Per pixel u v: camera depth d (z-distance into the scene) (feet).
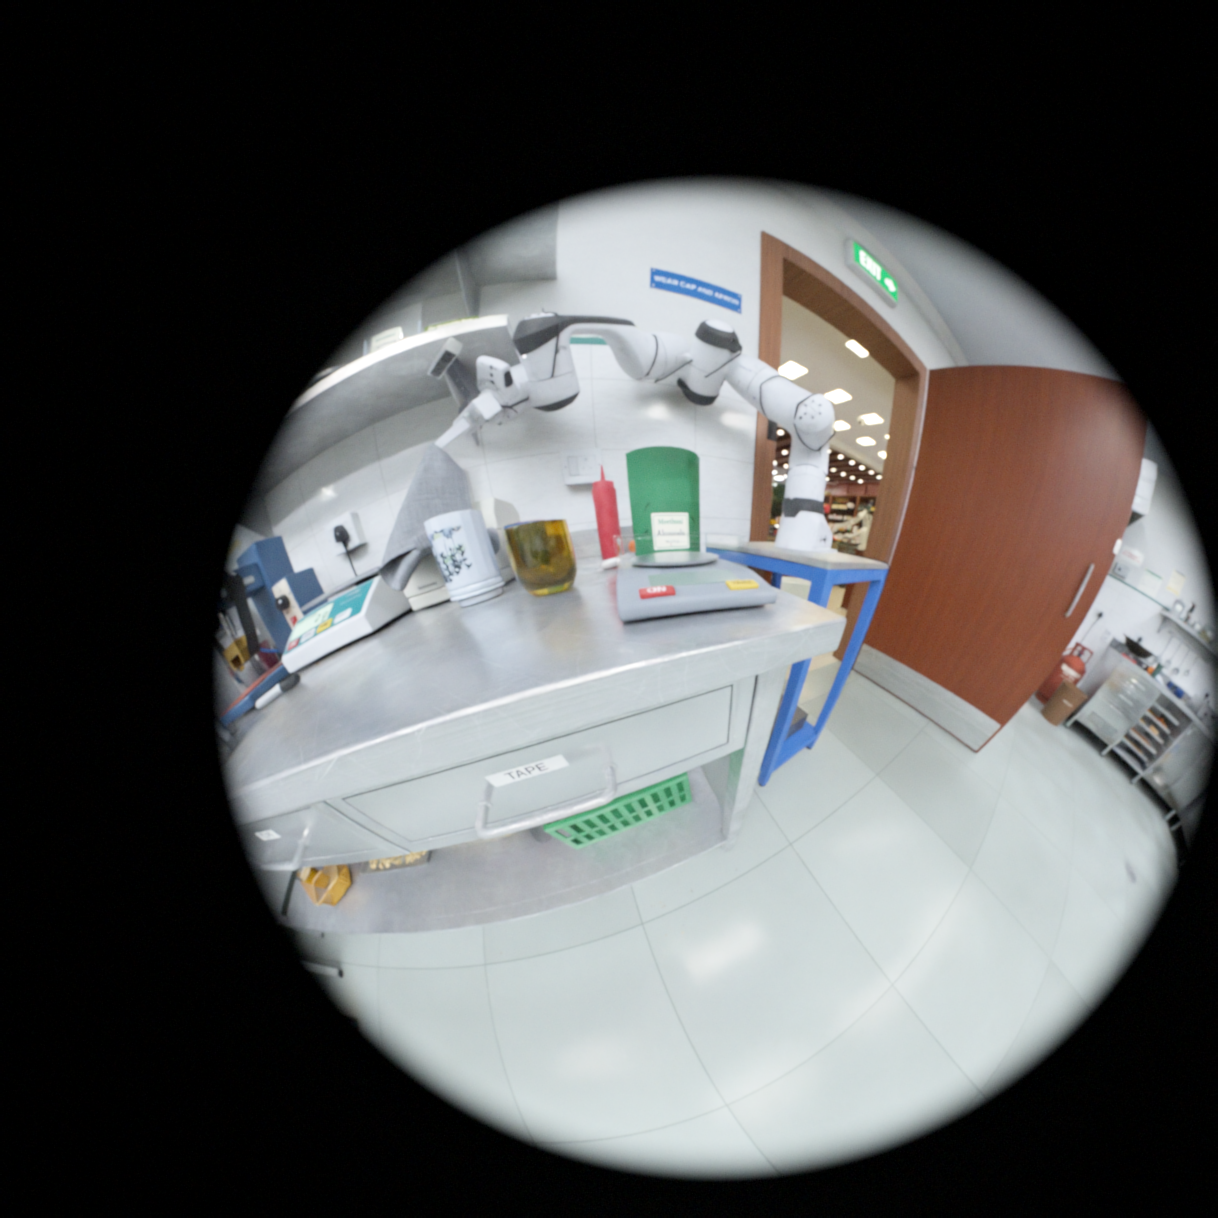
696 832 2.038
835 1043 0.725
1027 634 2.169
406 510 0.525
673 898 1.952
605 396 1.193
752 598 0.565
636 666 0.375
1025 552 1.859
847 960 1.360
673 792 1.973
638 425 1.458
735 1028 0.952
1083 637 3.203
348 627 0.479
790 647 0.537
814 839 2.469
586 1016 0.904
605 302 0.618
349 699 0.239
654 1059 0.677
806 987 1.214
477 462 1.044
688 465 0.828
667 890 2.015
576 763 0.558
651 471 0.791
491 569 0.786
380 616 0.630
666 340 0.829
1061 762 2.624
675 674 0.422
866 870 2.089
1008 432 1.264
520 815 0.563
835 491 17.283
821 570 1.321
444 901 1.046
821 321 2.091
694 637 0.454
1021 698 2.413
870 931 1.547
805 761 3.445
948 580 3.101
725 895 1.995
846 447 9.032
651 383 1.253
